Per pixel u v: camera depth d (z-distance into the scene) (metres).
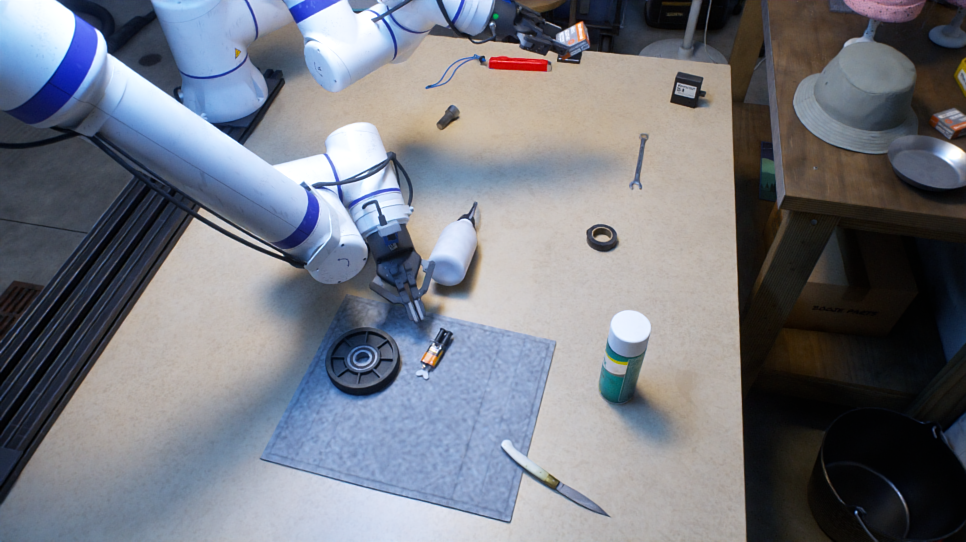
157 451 1.125
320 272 1.084
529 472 1.080
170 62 3.220
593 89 1.749
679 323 1.271
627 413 1.153
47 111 0.719
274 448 1.120
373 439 1.127
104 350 1.257
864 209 1.266
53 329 1.242
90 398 1.192
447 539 1.023
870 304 1.760
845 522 1.622
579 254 1.386
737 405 1.158
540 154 1.589
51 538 1.036
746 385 1.807
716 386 1.183
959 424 1.715
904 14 1.430
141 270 1.329
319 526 1.040
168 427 1.153
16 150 2.821
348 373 1.192
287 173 1.163
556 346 1.243
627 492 1.065
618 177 1.533
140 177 0.817
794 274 1.469
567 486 1.067
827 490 1.635
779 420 1.963
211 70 1.532
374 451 1.113
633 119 1.666
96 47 0.734
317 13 1.168
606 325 1.271
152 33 3.390
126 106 0.776
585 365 1.216
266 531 1.037
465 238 1.319
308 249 1.052
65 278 1.319
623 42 3.254
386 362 1.205
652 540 1.017
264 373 1.218
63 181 2.691
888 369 1.790
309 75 1.815
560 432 1.133
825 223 1.348
